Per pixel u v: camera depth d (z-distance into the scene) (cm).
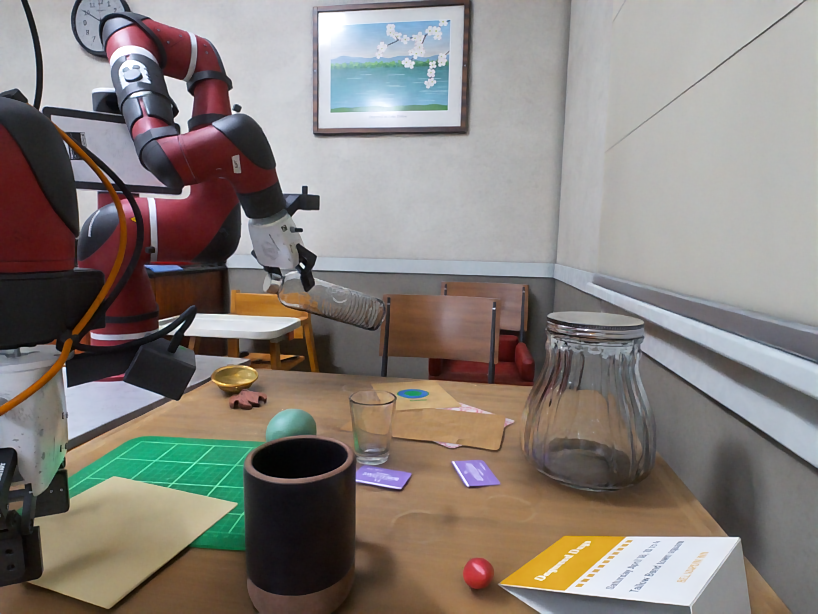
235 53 211.6
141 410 85.0
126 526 43.9
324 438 38.7
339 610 35.2
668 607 35.9
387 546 42.9
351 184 211.0
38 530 35.1
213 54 107.1
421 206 207.5
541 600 36.4
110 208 94.1
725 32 54.7
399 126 203.5
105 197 100.7
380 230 211.5
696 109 62.2
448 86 198.4
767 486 49.8
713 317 53.5
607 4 127.9
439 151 203.4
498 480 55.4
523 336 198.2
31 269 34.2
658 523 47.2
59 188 35.4
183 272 191.4
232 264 223.5
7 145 32.1
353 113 205.8
